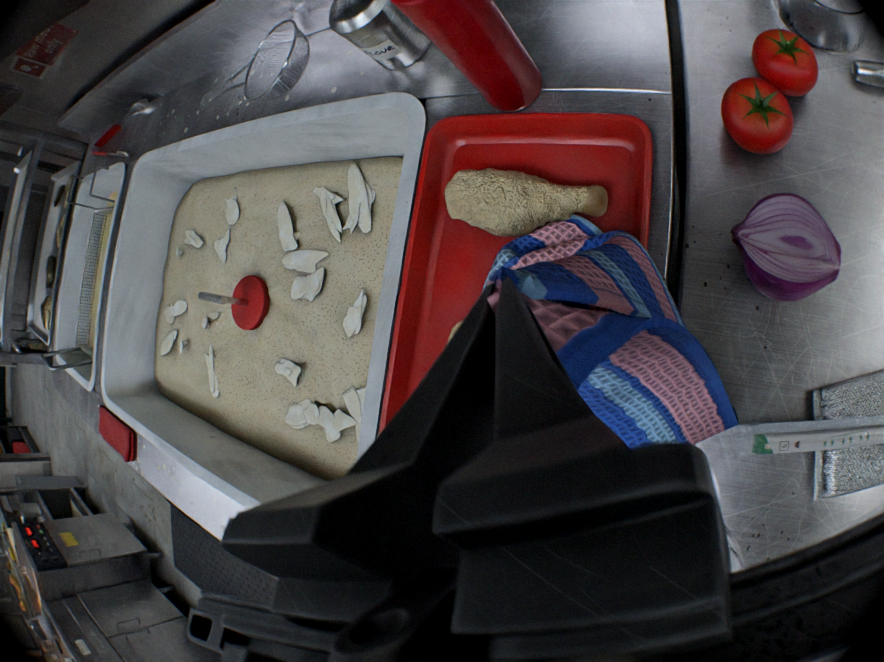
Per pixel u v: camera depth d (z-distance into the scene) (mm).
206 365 733
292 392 626
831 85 245
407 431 88
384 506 72
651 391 225
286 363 626
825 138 252
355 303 574
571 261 181
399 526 73
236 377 684
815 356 257
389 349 424
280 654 80
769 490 264
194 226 775
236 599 94
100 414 723
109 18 481
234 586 1838
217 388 703
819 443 231
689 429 256
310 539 58
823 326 255
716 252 300
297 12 472
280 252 660
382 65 449
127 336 765
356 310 571
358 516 67
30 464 3221
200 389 735
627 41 337
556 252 325
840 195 248
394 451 85
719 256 299
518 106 374
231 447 638
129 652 1378
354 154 586
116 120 846
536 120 351
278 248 662
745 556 265
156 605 1821
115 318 740
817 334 257
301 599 73
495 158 388
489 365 106
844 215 246
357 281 590
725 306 295
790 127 242
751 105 250
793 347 267
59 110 832
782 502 257
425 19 262
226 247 718
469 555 50
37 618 1591
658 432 255
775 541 255
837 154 248
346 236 603
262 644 84
